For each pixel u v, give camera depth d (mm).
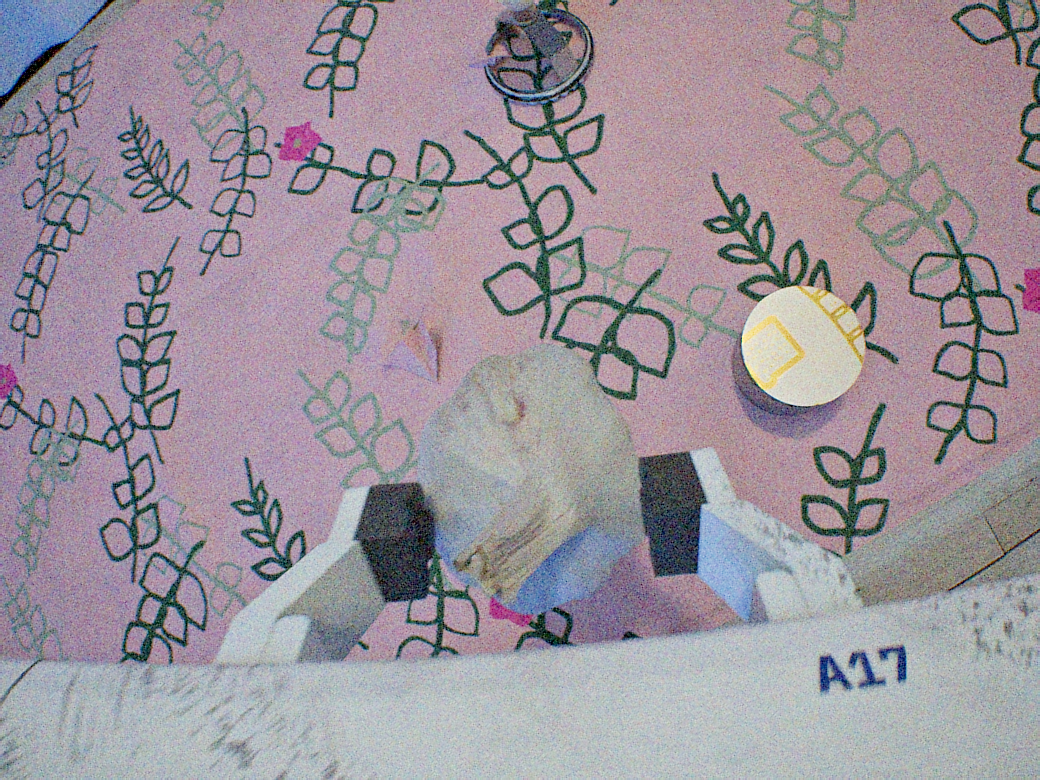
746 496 321
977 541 288
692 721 59
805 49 345
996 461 291
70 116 502
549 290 363
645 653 67
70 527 431
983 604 63
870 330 316
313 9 443
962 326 304
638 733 59
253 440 399
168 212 448
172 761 61
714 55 359
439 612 352
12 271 491
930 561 293
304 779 58
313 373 394
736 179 345
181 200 446
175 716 66
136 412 426
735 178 346
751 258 337
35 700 69
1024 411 290
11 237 499
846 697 58
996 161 309
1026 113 307
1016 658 56
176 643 393
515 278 369
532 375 127
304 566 98
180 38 478
